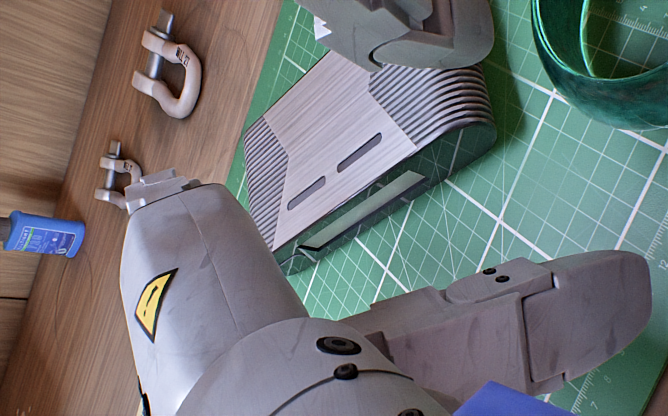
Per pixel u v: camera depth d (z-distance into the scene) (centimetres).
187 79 49.1
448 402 10.1
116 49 63.5
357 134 29.7
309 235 32.3
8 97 63.9
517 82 27.7
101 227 60.5
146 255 14.8
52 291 67.4
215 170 46.6
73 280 63.7
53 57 64.9
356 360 10.2
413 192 30.2
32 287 71.9
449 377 14.7
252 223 16.2
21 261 70.8
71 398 60.0
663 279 22.4
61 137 68.3
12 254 69.9
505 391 8.4
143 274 14.4
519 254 26.6
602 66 25.0
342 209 30.3
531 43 27.5
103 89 64.7
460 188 29.3
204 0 51.2
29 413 67.0
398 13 16.1
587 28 25.7
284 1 42.1
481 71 27.3
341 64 31.2
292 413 8.9
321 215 30.9
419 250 30.6
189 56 49.4
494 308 14.6
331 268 35.2
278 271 14.8
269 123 35.3
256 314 13.2
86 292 61.0
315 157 31.8
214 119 47.7
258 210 35.1
